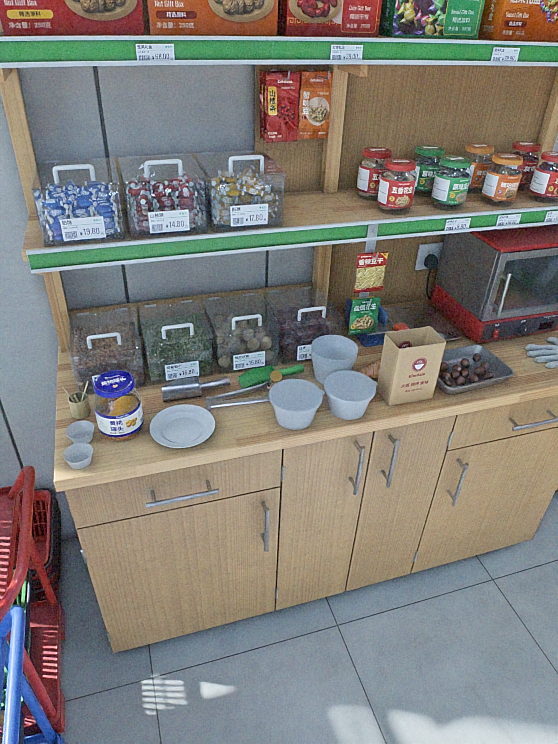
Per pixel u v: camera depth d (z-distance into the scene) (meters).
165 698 1.566
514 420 1.506
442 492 1.602
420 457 1.473
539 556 2.002
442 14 1.194
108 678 1.606
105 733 1.485
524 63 1.224
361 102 1.386
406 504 1.582
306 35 1.135
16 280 1.413
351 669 1.650
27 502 1.171
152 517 1.296
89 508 1.219
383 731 1.510
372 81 1.363
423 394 1.365
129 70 1.220
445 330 1.627
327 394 1.385
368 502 1.520
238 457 1.267
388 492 1.521
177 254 1.195
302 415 1.315
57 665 1.447
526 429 1.548
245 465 1.289
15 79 1.116
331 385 1.417
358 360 1.515
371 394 1.390
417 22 1.191
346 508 1.505
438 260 1.734
